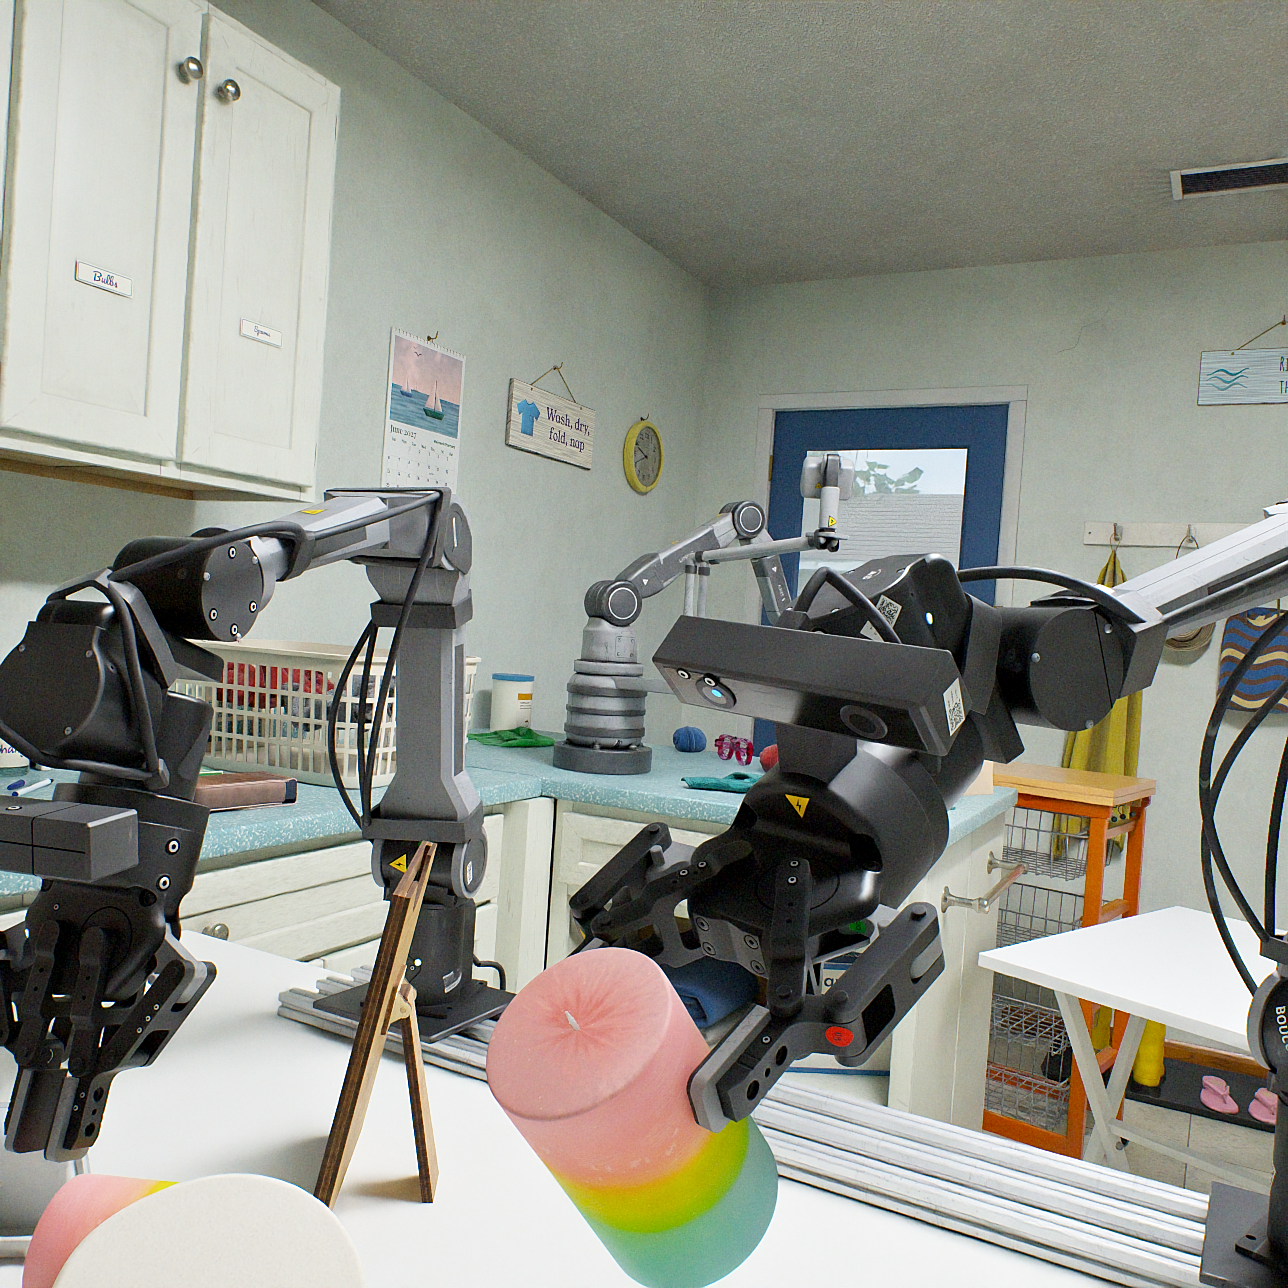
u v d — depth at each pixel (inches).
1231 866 129.70
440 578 34.73
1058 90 97.65
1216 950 75.97
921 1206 27.63
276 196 73.53
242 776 64.66
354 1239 25.10
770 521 157.13
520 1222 26.27
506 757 94.54
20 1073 21.58
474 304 113.11
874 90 99.86
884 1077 78.91
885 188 121.25
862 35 90.92
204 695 77.05
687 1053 14.07
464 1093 33.13
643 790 80.89
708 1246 14.69
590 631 90.10
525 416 121.32
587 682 89.08
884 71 96.42
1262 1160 108.11
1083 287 138.07
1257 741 128.67
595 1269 24.57
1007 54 92.32
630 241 140.01
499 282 116.56
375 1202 26.72
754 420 157.88
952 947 80.80
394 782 36.97
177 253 67.04
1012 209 124.65
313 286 76.83
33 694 20.39
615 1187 13.91
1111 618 20.17
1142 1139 75.19
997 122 104.34
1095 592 19.82
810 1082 77.14
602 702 88.68
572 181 125.16
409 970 36.72
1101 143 107.17
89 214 61.95
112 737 20.85
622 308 139.39
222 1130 29.81
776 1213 27.47
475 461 115.02
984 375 143.40
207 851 56.66
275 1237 19.55
